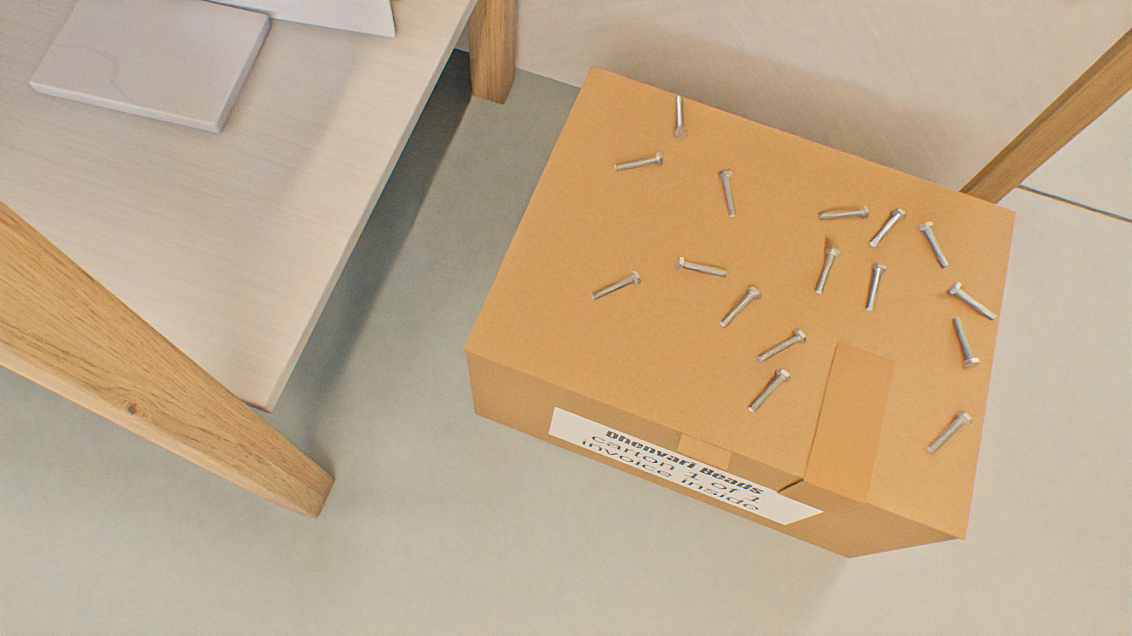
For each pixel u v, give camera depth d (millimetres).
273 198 603
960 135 801
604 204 641
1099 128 957
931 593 731
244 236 589
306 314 568
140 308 562
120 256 577
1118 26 638
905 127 817
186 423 415
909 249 642
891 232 647
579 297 607
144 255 578
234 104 634
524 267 614
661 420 573
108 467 729
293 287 576
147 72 624
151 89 618
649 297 611
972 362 595
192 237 586
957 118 782
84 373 317
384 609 696
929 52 722
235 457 492
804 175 664
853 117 828
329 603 695
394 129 635
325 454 746
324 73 652
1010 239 652
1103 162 938
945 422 586
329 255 588
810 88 811
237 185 606
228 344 556
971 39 695
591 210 638
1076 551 755
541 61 912
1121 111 970
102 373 329
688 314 607
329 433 754
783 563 733
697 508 748
